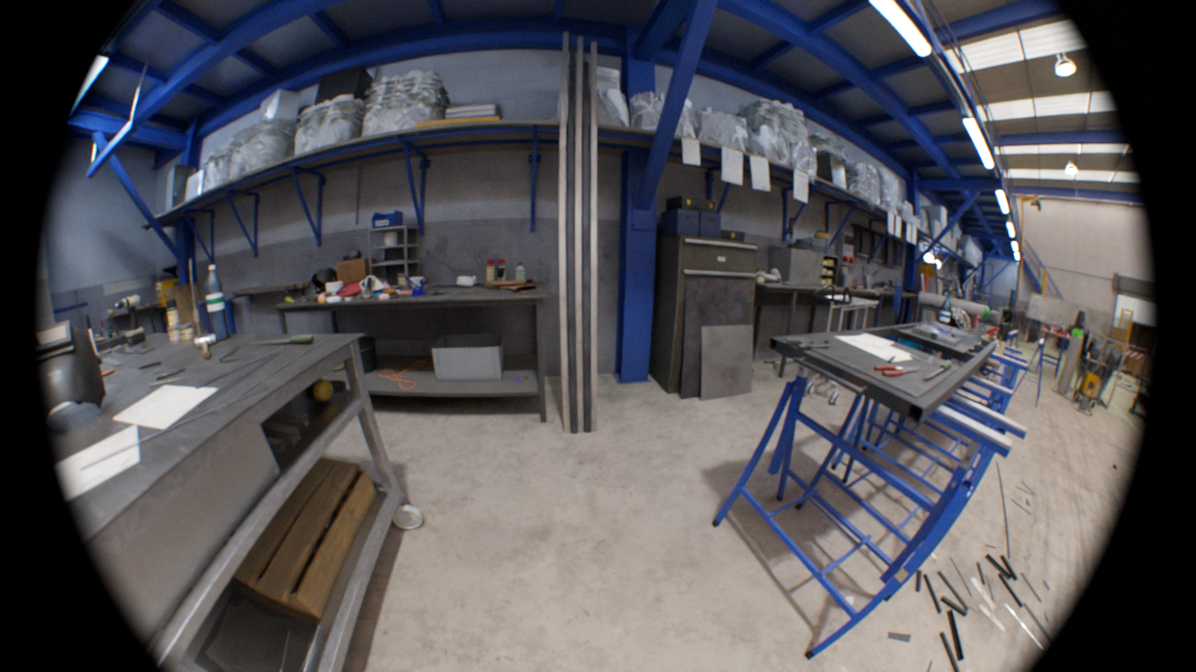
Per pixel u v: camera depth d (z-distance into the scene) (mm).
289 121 1422
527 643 580
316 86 1637
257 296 1970
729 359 2423
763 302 3136
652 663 511
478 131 1752
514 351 2726
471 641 546
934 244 3086
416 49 1732
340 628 315
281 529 436
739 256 2361
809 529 961
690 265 2289
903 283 3867
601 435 1914
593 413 1952
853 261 3164
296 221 1965
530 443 1791
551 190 2479
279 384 425
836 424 1790
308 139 1381
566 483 1450
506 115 2238
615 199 2602
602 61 2256
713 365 2390
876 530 794
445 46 1806
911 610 326
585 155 1811
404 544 891
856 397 1017
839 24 1218
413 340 2509
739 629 583
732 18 1677
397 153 1885
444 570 821
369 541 664
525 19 1890
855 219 3264
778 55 1936
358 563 560
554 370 2840
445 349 1978
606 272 2734
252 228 1795
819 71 2043
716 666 460
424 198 2255
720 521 1103
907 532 686
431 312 2495
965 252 3899
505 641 574
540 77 2200
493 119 1726
